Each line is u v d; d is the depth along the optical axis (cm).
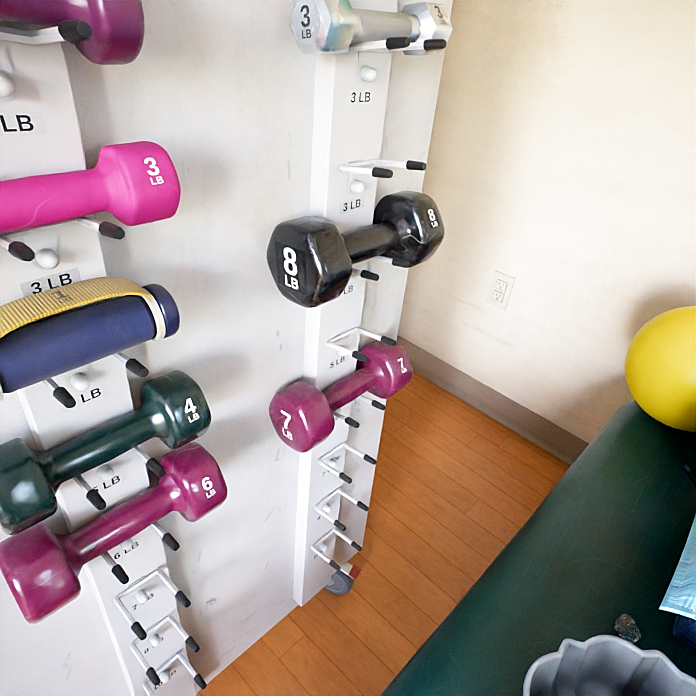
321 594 118.3
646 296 128.2
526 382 162.6
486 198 148.9
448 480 150.6
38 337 33.8
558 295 144.5
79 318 35.8
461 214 156.6
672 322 93.6
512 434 169.9
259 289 54.7
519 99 132.1
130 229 41.2
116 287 36.8
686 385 88.8
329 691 101.4
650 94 111.7
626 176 121.3
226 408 59.6
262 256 52.9
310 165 52.1
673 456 94.7
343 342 66.5
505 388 169.1
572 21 116.9
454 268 165.6
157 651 67.7
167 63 37.3
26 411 40.1
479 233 154.7
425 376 191.0
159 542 57.8
